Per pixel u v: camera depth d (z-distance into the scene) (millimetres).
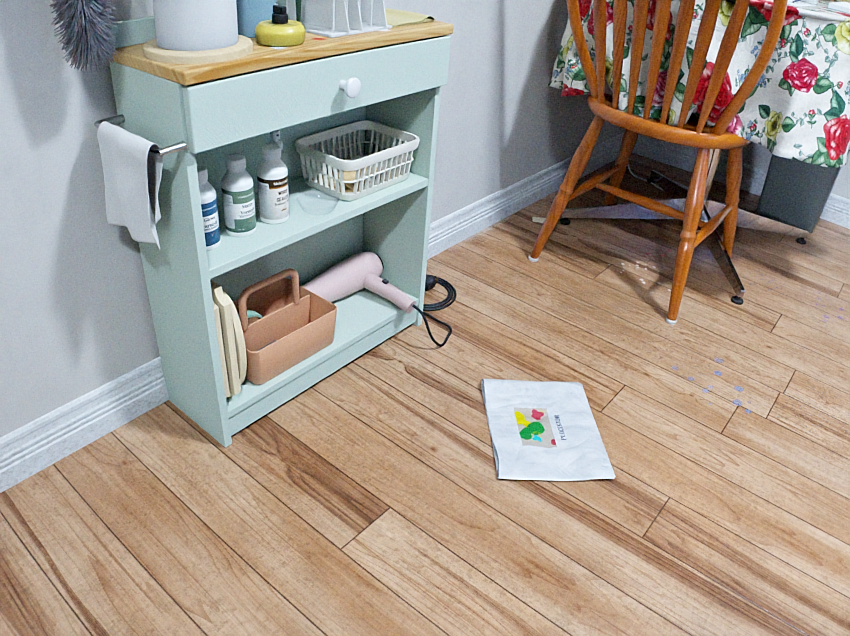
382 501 1101
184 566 970
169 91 829
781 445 1259
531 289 1686
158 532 1017
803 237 2028
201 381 1126
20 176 888
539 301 1642
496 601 956
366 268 1451
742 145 1463
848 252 2012
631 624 931
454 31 1489
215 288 1044
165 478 1108
